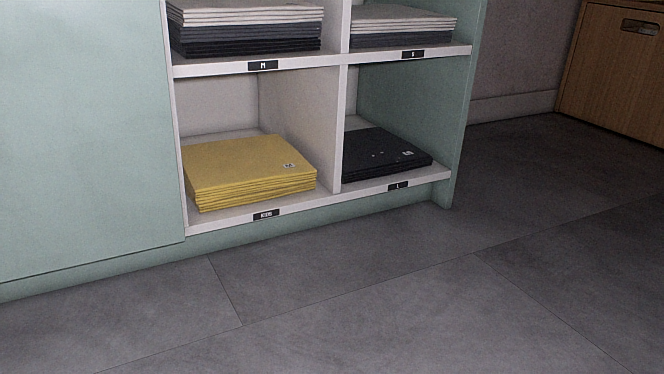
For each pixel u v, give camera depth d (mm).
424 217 1056
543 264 917
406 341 724
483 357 703
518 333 750
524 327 762
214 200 842
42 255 685
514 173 1284
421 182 1018
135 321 737
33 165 631
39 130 617
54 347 684
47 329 714
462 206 1108
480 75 1558
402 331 743
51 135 626
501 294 832
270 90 1115
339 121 859
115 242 729
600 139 1547
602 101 1614
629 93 1531
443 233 1001
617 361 707
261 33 754
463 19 937
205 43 723
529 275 884
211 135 1167
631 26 1741
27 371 646
